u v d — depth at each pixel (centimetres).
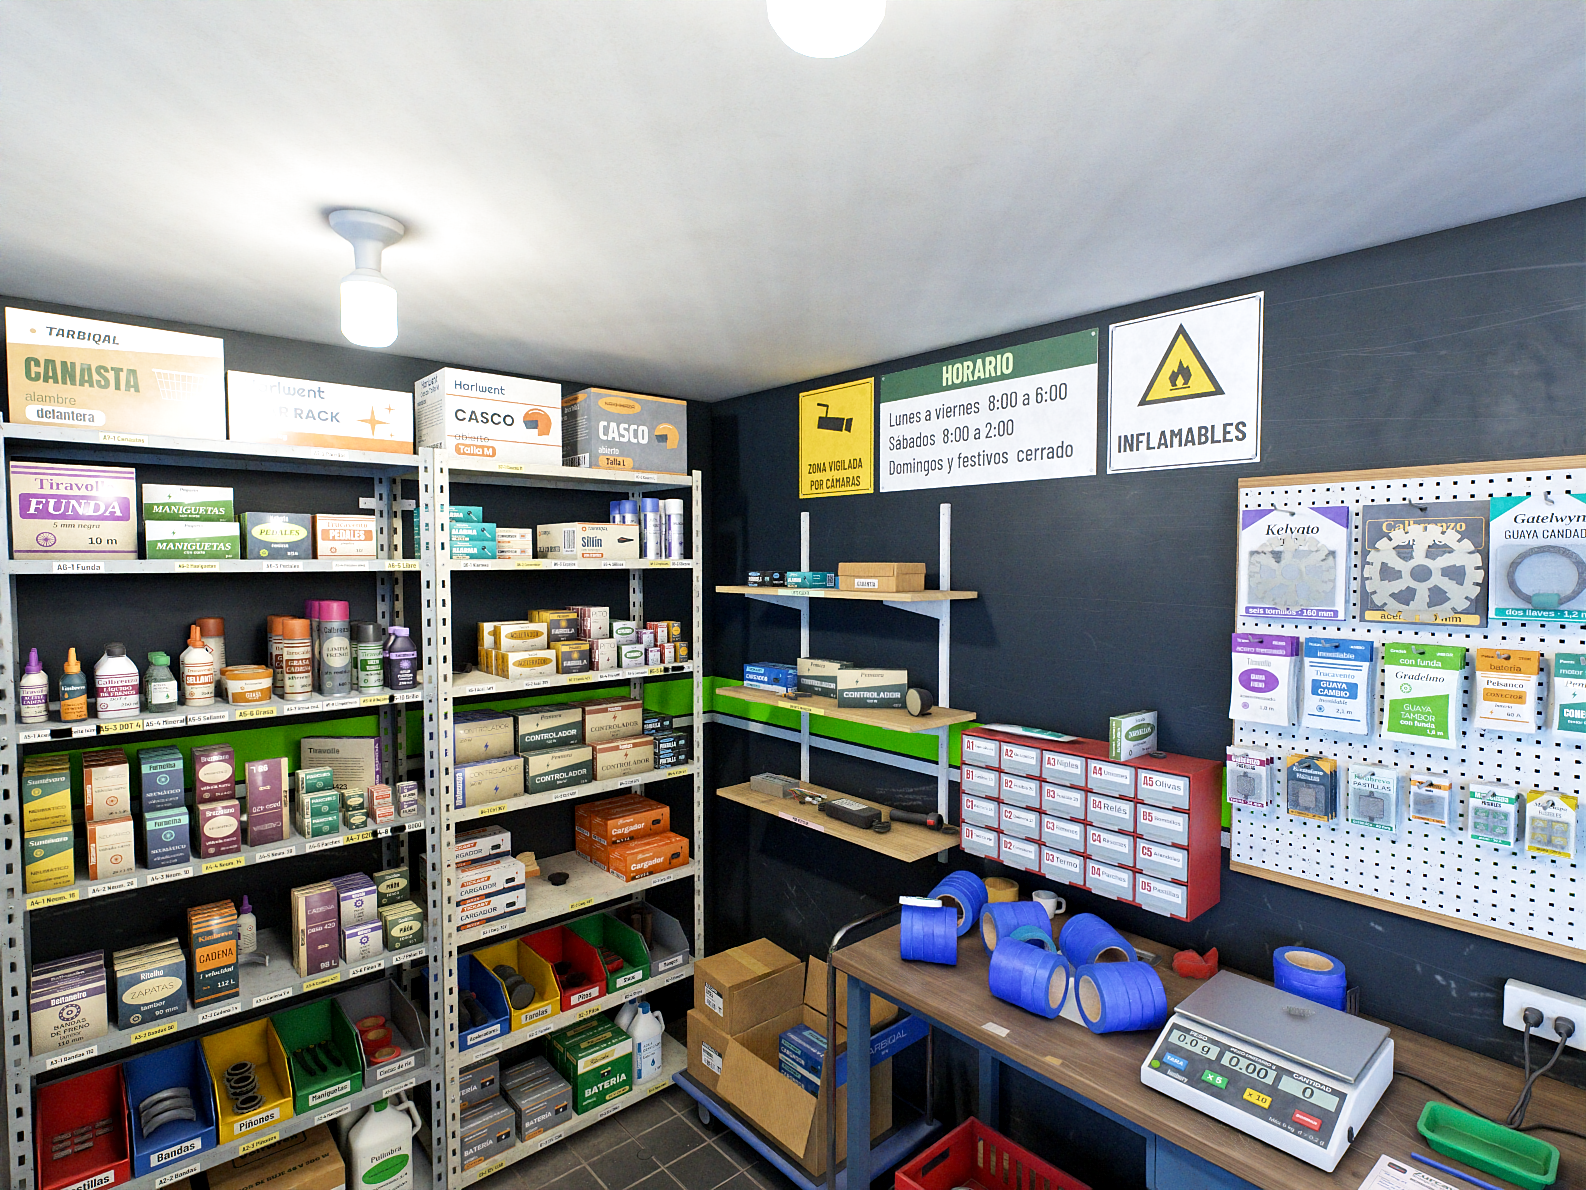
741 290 189.2
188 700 193.0
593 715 261.0
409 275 179.1
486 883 233.3
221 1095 211.3
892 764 260.4
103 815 181.8
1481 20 94.3
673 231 155.1
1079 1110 215.5
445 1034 224.7
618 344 236.9
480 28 95.7
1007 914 188.0
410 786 220.9
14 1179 168.3
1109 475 204.5
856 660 270.9
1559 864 143.3
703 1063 260.2
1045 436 217.0
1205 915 190.3
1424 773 155.1
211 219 149.5
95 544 178.7
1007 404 225.3
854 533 269.9
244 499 224.7
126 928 210.9
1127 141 121.6
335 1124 244.6
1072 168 130.0
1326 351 169.1
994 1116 229.0
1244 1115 131.3
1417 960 160.7
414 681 219.6
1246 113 114.0
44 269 175.3
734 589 269.0
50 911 201.2
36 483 172.1
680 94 109.3
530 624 245.7
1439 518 151.1
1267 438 177.8
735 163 128.4
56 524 174.4
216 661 207.1
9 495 193.7
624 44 98.6
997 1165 209.1
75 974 184.6
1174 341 191.6
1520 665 141.7
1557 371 143.4
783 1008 262.6
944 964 187.6
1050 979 163.5
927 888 251.3
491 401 229.8
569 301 197.3
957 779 241.7
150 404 180.6
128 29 95.8
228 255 167.2
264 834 199.2
